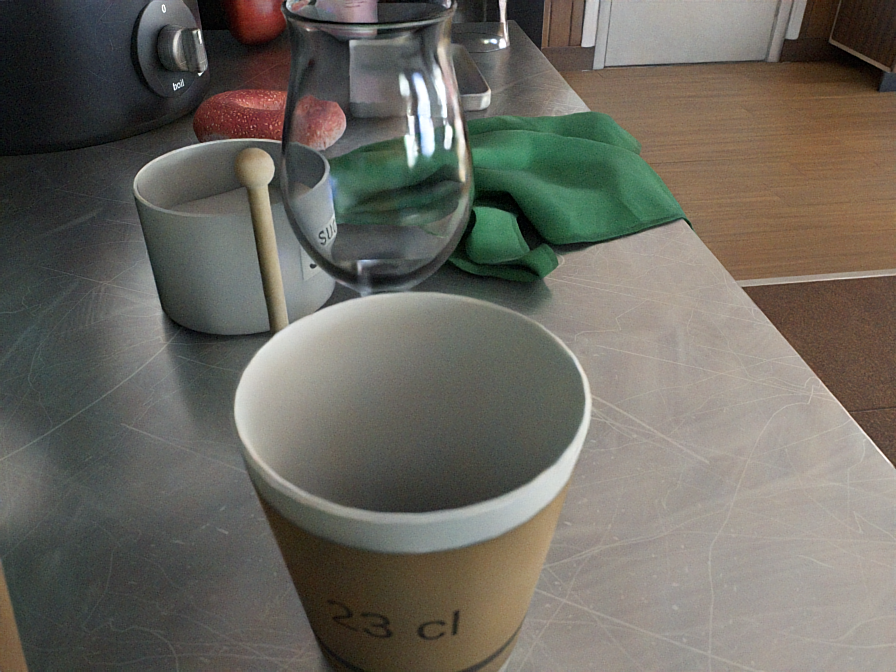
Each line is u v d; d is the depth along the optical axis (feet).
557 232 1.378
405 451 0.758
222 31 2.542
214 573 0.812
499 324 0.671
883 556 0.833
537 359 0.651
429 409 0.737
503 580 0.558
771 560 0.829
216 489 0.908
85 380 1.071
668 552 0.837
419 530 0.482
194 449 0.962
